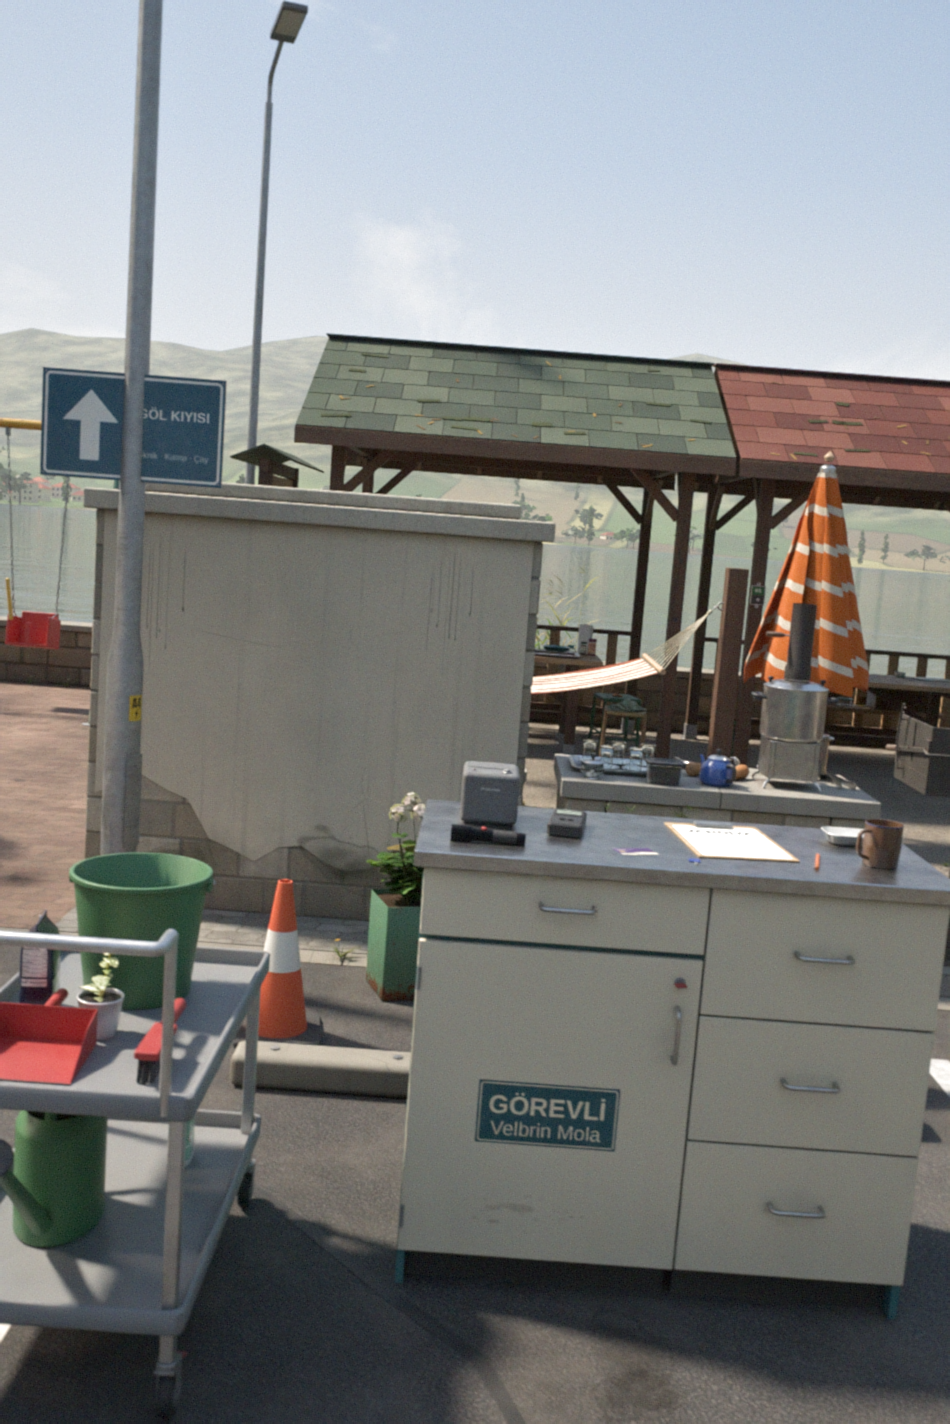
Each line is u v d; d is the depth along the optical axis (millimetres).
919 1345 2744
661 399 9247
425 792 5315
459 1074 2742
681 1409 2483
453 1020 2726
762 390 9504
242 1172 2833
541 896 2690
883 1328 2796
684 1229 2785
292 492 5171
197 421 4377
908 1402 2555
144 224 4282
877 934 2696
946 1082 4161
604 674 7731
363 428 8535
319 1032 4139
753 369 9837
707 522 11047
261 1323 2650
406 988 4514
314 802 5323
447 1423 2395
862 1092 2742
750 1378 2592
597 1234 2788
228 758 5301
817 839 3048
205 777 5312
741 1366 2627
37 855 6025
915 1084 2739
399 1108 3681
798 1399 2539
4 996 2660
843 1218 2780
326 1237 2985
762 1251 2791
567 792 5000
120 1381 2442
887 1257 2791
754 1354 2670
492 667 5245
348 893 5380
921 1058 2731
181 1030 2604
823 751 5382
